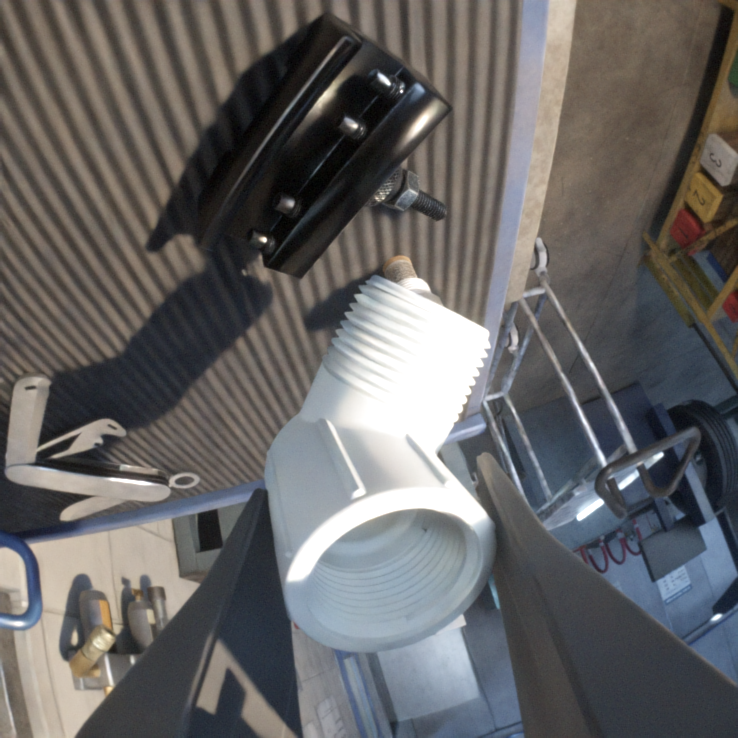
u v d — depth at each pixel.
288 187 0.114
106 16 0.070
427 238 0.160
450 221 0.156
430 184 0.141
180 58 0.086
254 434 0.241
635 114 1.296
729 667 4.854
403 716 3.750
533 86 0.121
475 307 0.202
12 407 0.156
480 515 0.079
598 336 2.584
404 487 0.073
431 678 3.961
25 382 0.150
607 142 1.386
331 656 2.149
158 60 0.085
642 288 2.276
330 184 0.106
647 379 3.557
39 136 0.086
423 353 0.093
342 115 0.096
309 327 0.182
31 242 0.110
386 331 0.095
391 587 0.095
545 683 0.058
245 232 0.122
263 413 0.226
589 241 1.824
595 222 1.731
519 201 0.161
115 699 0.050
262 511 0.095
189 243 0.133
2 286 0.116
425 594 0.092
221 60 0.090
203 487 0.281
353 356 0.097
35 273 0.119
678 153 1.486
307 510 0.077
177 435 0.221
